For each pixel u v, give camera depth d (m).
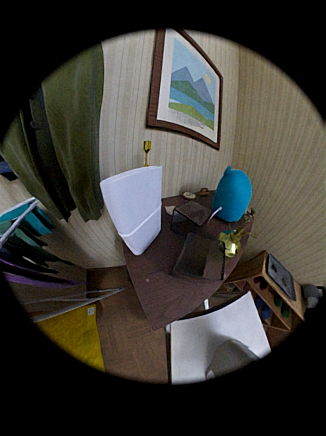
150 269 0.129
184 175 0.368
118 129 0.130
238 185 0.176
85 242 0.265
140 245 0.145
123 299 0.297
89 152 0.066
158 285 0.099
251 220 0.264
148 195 0.123
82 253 0.277
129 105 0.083
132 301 0.306
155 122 0.153
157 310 0.051
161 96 0.084
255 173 0.317
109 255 0.430
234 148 0.402
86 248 0.285
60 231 0.135
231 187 0.195
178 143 0.257
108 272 0.500
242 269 0.364
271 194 0.224
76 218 0.189
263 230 0.301
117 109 0.077
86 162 0.071
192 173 0.381
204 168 0.397
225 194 0.220
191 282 0.104
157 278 0.113
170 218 0.272
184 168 0.345
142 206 0.118
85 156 0.064
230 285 0.351
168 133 0.214
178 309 0.053
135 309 0.240
